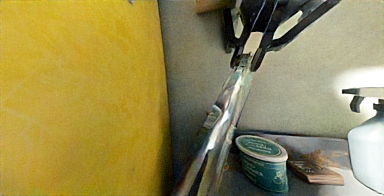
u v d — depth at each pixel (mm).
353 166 430
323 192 383
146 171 337
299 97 484
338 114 475
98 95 200
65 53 167
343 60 460
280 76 486
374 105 398
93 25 207
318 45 464
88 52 193
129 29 297
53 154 153
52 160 152
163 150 463
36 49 146
